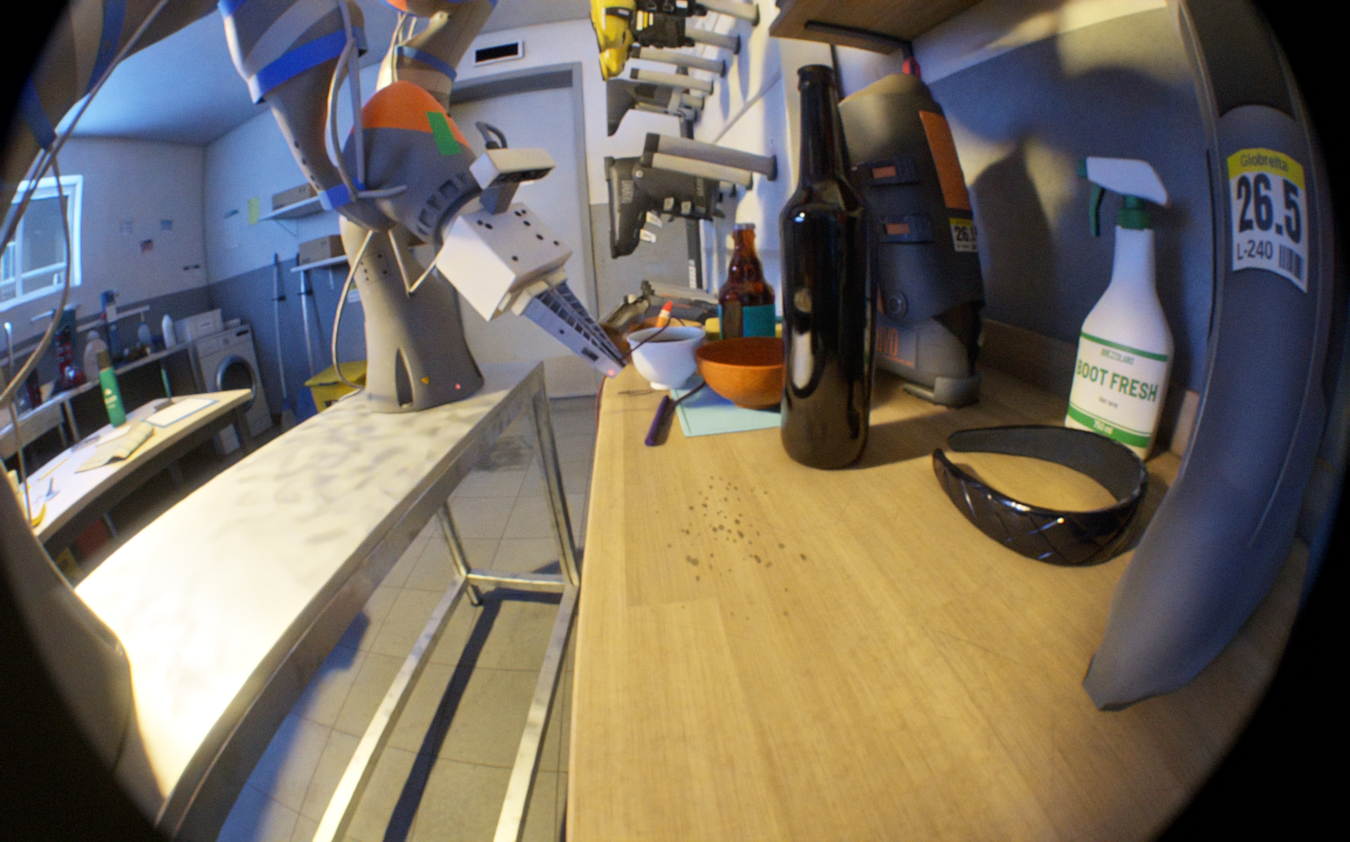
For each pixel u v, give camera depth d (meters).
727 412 0.413
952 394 0.363
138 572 0.161
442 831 0.395
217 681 0.117
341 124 2.081
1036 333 0.393
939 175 0.334
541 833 0.443
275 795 0.283
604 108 2.265
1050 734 0.067
